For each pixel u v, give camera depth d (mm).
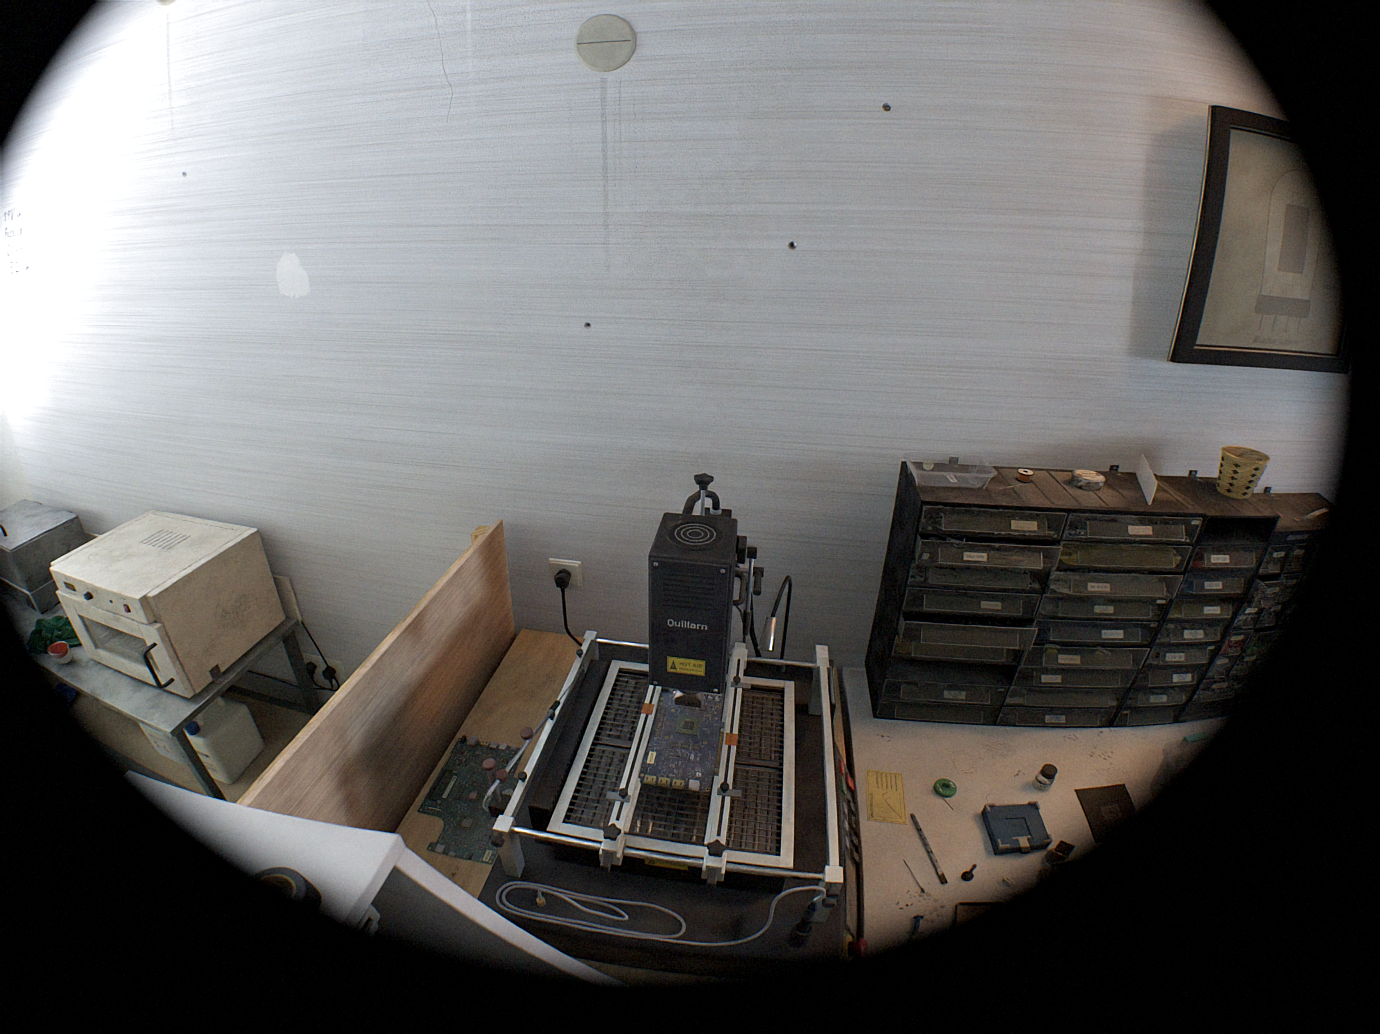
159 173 1307
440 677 1126
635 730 941
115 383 1549
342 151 1204
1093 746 1051
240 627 1473
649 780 787
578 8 1033
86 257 1434
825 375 1162
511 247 1201
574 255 1182
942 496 1028
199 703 1300
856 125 1013
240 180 1270
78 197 1380
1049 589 1012
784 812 782
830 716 969
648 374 1232
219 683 1372
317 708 1747
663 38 1025
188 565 1351
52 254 1460
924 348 1110
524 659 1378
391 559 1531
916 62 961
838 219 1068
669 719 907
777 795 828
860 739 1133
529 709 1224
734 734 869
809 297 1121
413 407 1367
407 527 1485
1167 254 972
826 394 1174
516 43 1073
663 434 1268
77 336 1529
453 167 1171
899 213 1045
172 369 1484
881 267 1080
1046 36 904
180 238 1351
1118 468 1106
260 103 1204
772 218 1089
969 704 1133
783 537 1292
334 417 1421
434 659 1104
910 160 1014
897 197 1037
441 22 1084
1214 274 950
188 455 1570
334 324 1338
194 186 1299
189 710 1272
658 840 742
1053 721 1100
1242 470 954
